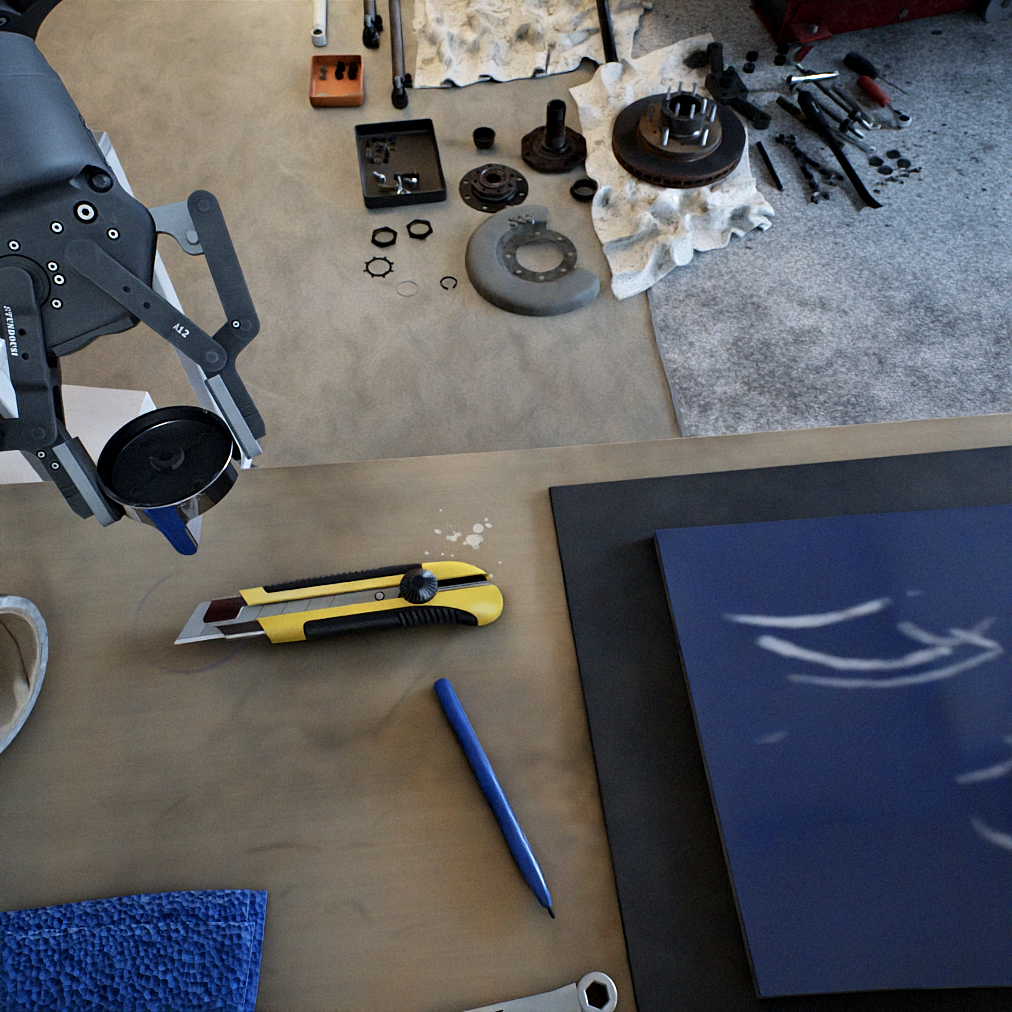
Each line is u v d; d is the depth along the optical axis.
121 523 0.597
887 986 0.447
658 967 0.457
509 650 0.549
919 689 0.525
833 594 0.556
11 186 0.329
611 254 2.015
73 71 2.349
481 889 0.478
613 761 0.510
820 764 0.501
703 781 0.504
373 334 1.897
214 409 1.474
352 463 0.623
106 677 0.540
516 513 0.601
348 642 0.552
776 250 2.022
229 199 2.112
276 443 1.745
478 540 0.589
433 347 1.878
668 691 0.531
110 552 0.585
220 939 0.456
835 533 0.579
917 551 0.572
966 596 0.556
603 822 0.496
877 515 0.586
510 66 2.378
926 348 1.868
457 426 1.769
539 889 0.470
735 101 2.262
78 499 0.379
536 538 0.591
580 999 0.447
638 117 2.206
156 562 0.581
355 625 0.542
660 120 2.141
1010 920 0.463
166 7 2.502
